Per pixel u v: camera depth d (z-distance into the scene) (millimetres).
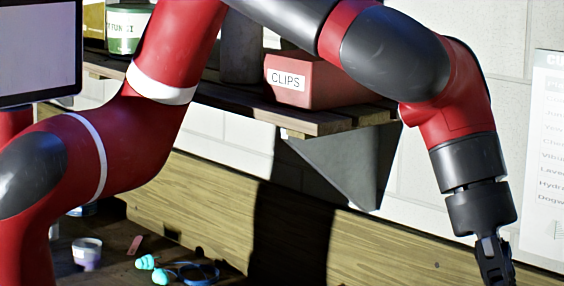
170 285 1651
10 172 1182
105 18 1861
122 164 1277
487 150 975
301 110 1324
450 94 953
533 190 1257
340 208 1527
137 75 1313
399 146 1449
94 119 1279
